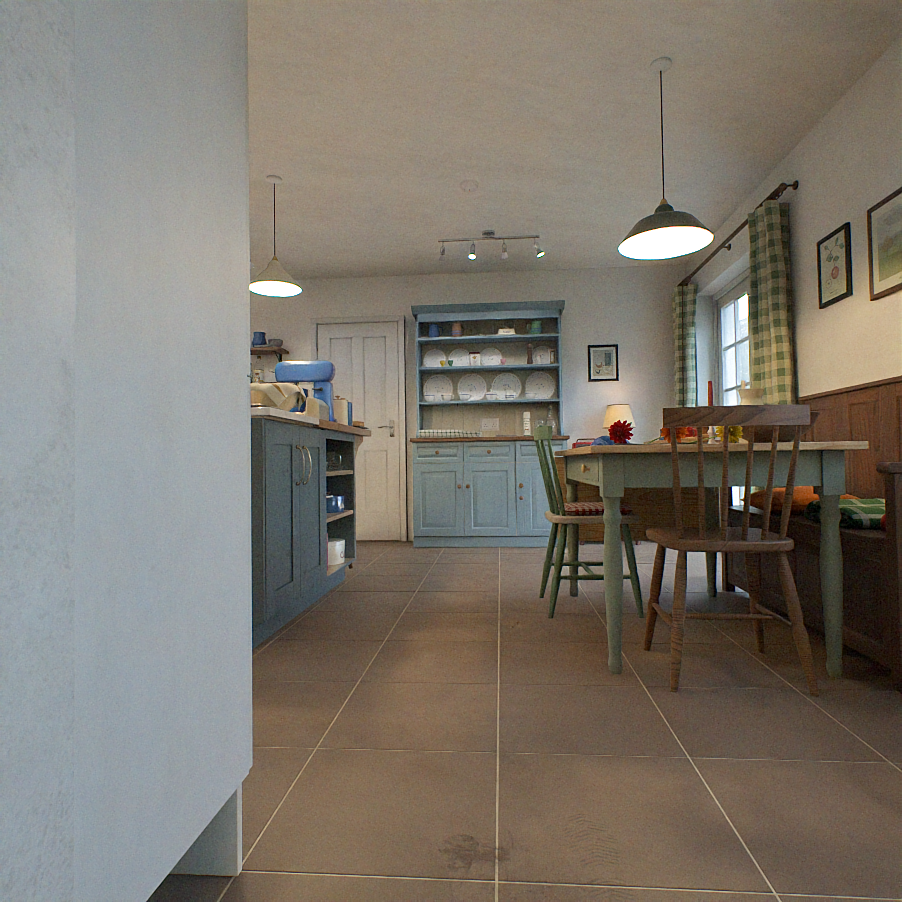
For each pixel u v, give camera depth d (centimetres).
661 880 101.6
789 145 331.0
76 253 66.7
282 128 306.6
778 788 129.3
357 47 247.7
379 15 230.2
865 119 269.7
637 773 136.1
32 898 49.6
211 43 99.5
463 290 545.8
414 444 499.8
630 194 389.0
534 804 124.5
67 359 54.5
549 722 163.2
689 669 202.4
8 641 47.6
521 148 329.6
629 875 102.9
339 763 142.6
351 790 130.8
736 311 462.0
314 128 307.0
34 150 51.1
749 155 341.2
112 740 71.4
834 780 132.2
